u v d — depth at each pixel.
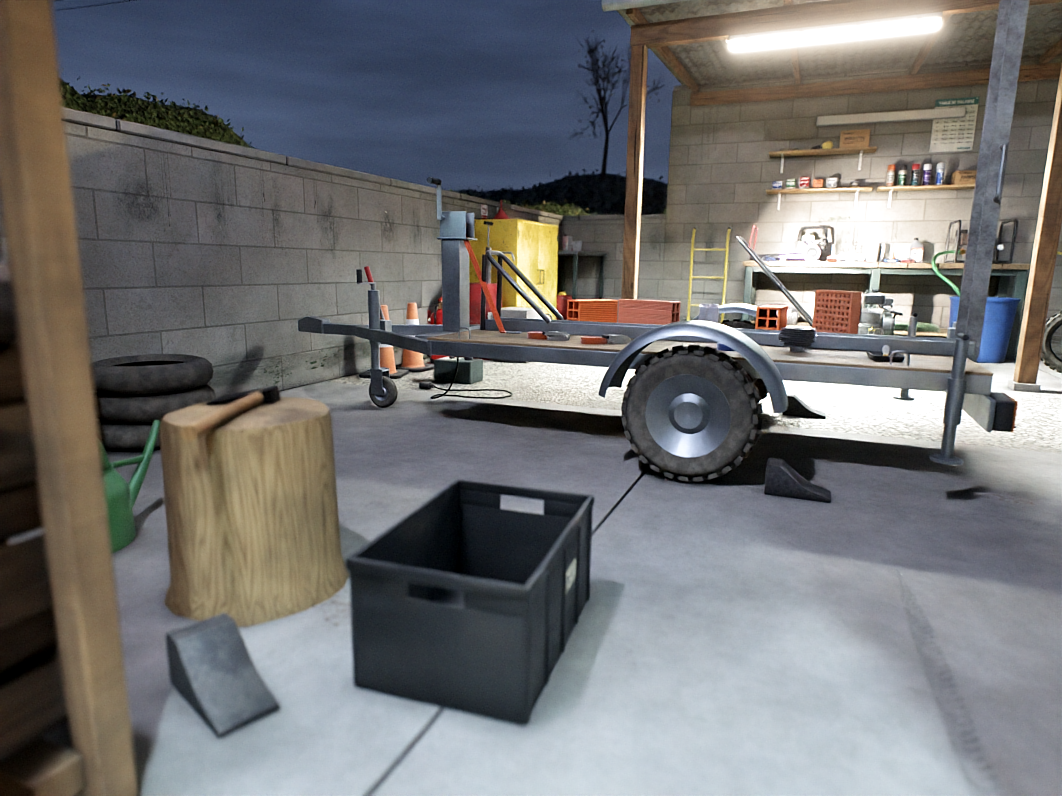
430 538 1.388
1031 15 4.766
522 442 2.775
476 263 3.144
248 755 0.990
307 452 1.385
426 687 1.104
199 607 1.360
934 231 6.321
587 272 7.701
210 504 1.312
